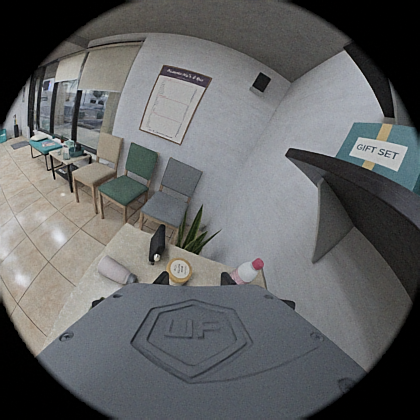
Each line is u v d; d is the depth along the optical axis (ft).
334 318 0.387
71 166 4.001
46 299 0.983
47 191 2.736
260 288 0.209
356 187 0.203
